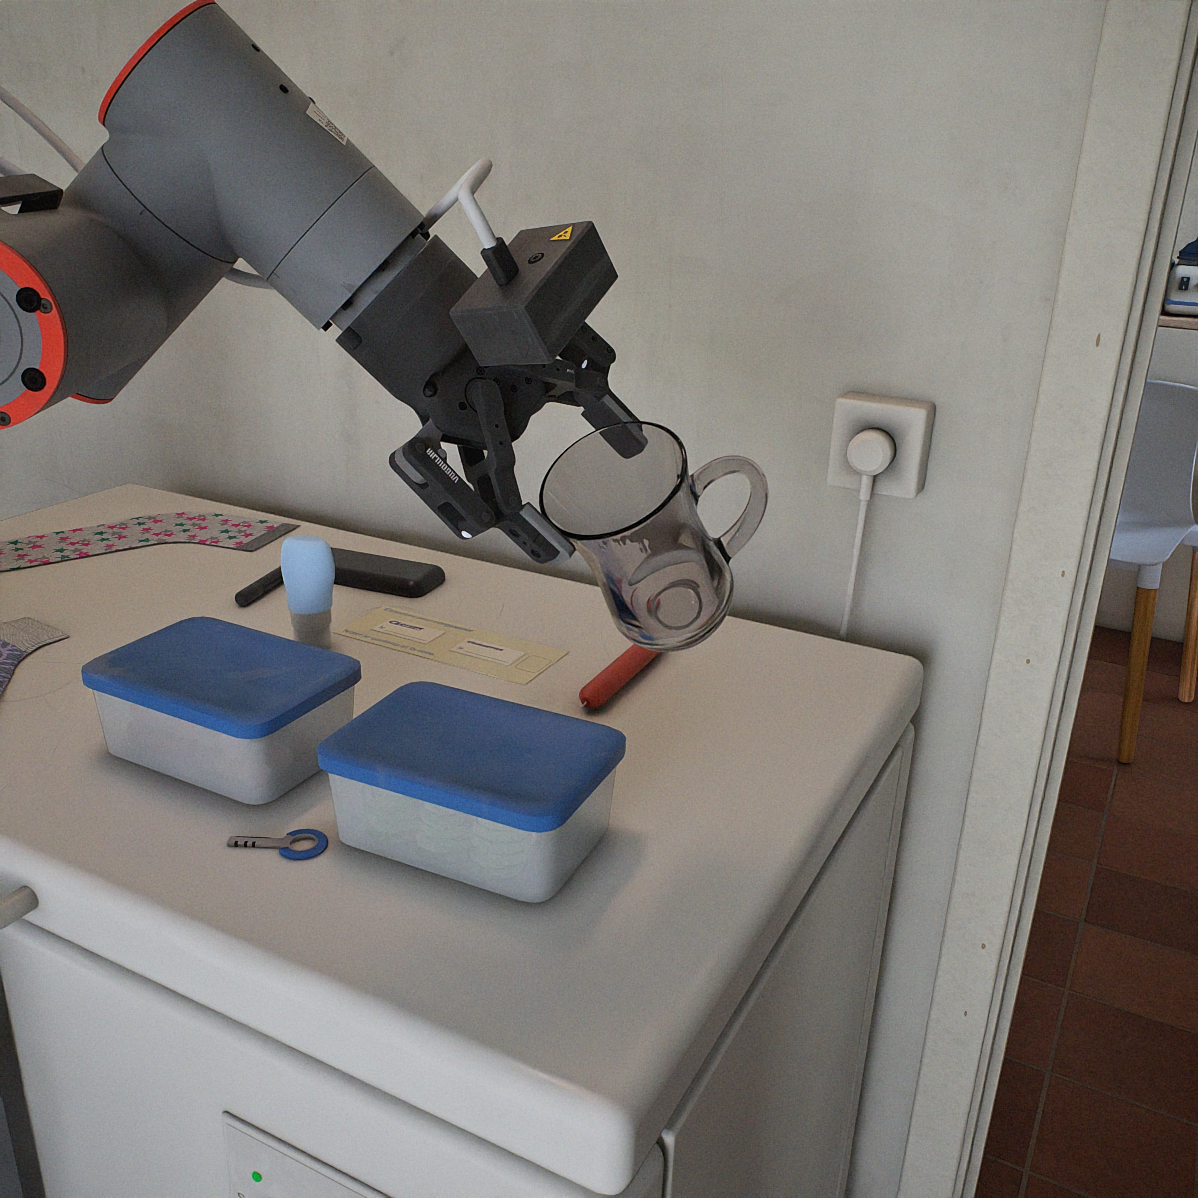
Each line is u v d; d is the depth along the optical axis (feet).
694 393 3.715
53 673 3.092
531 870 2.331
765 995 2.376
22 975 2.487
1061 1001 6.142
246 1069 2.189
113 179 1.757
